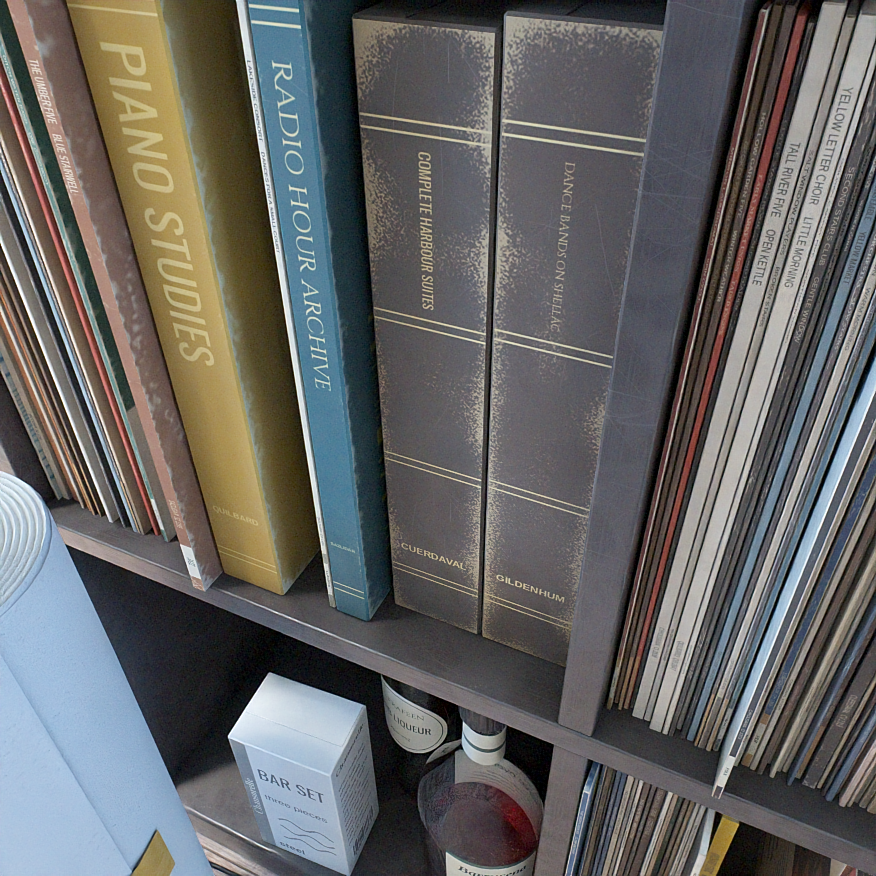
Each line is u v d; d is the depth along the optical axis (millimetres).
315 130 268
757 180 224
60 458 489
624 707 395
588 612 330
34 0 266
